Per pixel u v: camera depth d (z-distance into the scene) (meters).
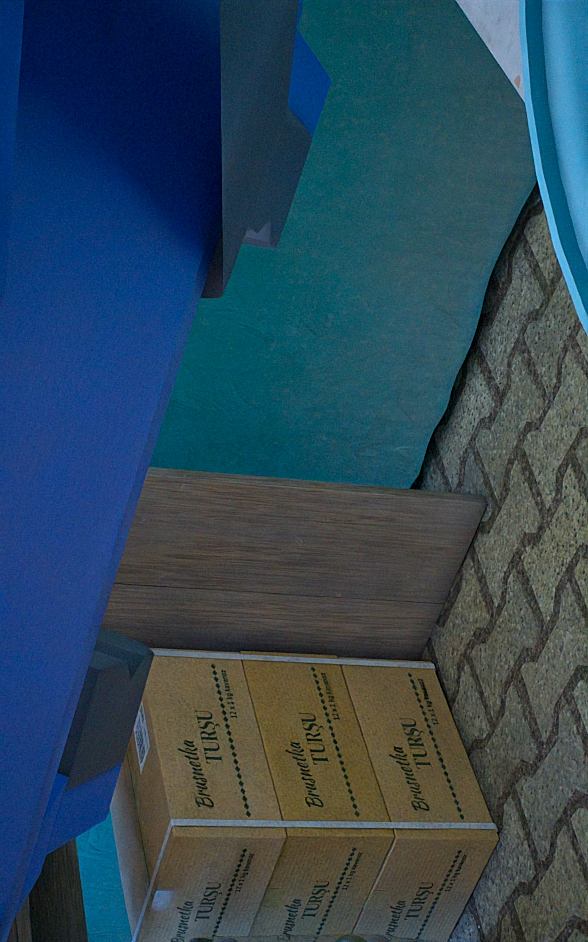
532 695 2.475
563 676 2.386
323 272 2.605
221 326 2.610
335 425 2.797
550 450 2.489
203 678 2.654
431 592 2.792
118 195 0.065
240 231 0.081
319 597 2.746
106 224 0.064
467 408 2.797
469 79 2.412
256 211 0.119
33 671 0.072
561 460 2.453
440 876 2.559
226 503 2.568
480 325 2.779
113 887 3.525
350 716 2.672
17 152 0.055
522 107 2.458
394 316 2.679
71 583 0.073
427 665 2.824
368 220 2.543
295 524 2.627
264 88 0.067
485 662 2.641
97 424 0.070
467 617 2.723
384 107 2.419
